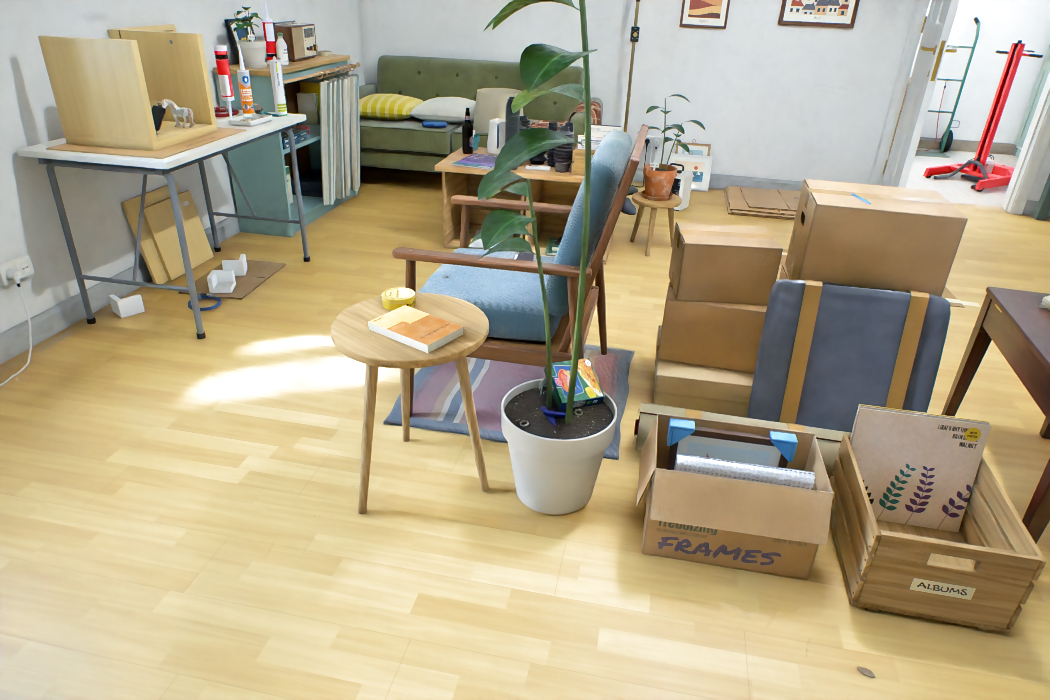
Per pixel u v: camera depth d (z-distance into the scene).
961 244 4.093
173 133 2.603
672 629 1.581
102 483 1.958
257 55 3.444
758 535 1.691
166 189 3.238
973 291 3.448
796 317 2.112
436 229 4.009
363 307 1.862
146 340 2.711
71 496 1.905
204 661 1.467
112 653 1.476
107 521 1.825
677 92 4.798
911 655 1.539
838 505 1.843
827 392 2.156
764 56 4.589
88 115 2.462
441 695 1.417
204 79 2.691
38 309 2.657
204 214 3.562
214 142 2.648
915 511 1.870
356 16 4.940
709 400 2.341
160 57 2.686
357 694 1.412
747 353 2.320
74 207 2.762
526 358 2.125
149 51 2.684
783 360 2.157
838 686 1.465
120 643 1.498
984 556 1.507
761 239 2.260
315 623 1.563
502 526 1.860
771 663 1.509
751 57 4.607
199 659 1.471
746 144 4.862
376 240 3.811
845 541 1.745
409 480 2.016
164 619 1.558
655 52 4.711
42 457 2.051
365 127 4.473
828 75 4.564
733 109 4.775
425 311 1.853
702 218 4.371
